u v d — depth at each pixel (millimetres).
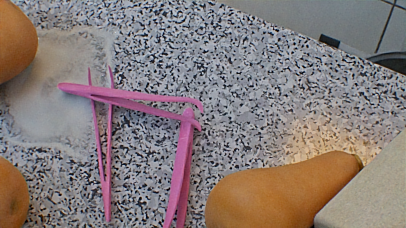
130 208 607
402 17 1639
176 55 649
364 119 629
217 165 618
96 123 621
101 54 650
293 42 652
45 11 664
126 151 622
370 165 555
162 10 663
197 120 630
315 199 563
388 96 635
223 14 661
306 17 1641
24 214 576
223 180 562
